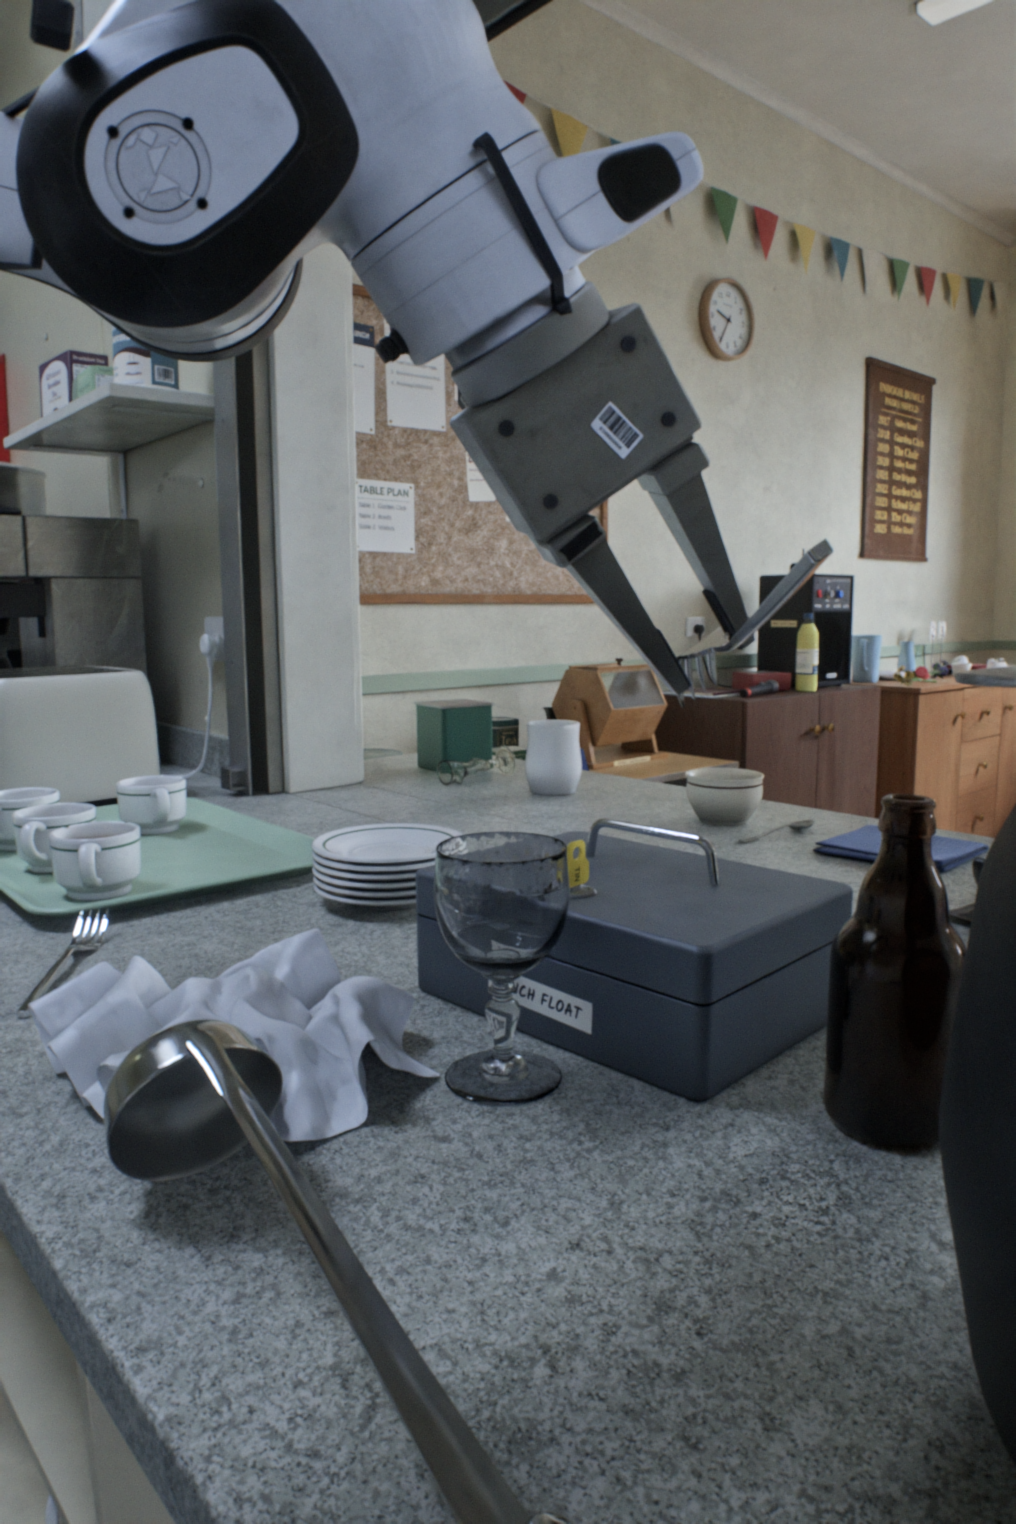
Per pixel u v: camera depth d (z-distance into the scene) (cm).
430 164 33.2
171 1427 32.7
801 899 62.6
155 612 183.1
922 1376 34.7
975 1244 27.9
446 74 32.7
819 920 62.5
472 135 33.2
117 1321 37.9
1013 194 469.4
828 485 435.2
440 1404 31.0
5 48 223.0
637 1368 35.5
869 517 456.9
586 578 42.6
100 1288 39.8
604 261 332.3
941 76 362.4
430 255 34.6
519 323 36.6
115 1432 57.3
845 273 427.7
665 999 55.7
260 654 147.2
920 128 404.7
